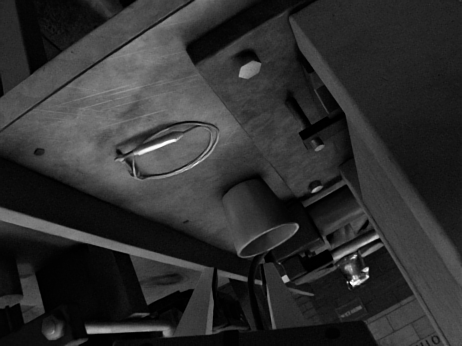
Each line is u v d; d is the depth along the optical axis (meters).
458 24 0.299
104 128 0.415
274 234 0.704
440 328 0.582
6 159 0.388
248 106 0.446
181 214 0.672
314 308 4.672
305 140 0.436
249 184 0.656
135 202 0.573
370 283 4.564
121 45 0.340
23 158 0.398
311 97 0.484
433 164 0.275
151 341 0.172
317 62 0.342
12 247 0.772
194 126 0.473
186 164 0.545
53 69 0.358
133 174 0.486
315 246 0.844
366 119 0.300
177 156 0.519
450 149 0.274
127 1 0.877
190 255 0.718
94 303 0.833
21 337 0.583
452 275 0.312
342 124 0.441
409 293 4.400
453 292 0.344
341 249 0.814
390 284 4.493
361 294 4.558
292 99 0.465
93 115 0.392
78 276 0.865
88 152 0.436
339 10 0.336
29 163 0.408
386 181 0.372
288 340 0.166
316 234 0.810
